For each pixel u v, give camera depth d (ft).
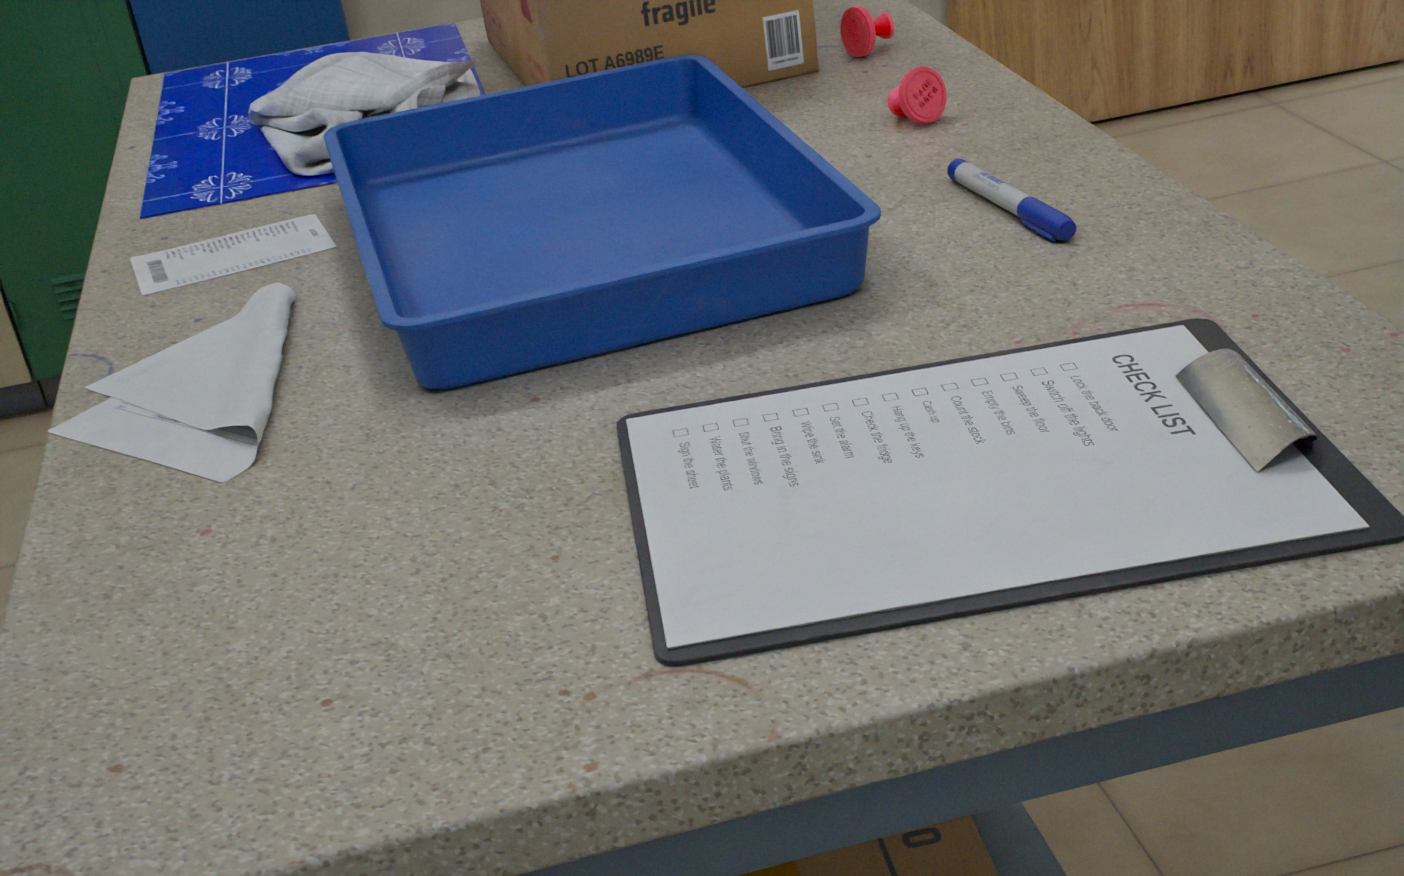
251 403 3.153
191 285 3.807
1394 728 6.105
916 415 2.836
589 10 4.369
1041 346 3.008
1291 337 2.944
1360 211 10.033
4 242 9.376
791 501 2.644
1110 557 2.404
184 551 2.776
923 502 2.593
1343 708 2.463
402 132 4.196
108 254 4.046
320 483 2.920
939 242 3.498
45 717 2.418
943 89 4.141
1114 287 3.206
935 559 2.453
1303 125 11.357
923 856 3.794
